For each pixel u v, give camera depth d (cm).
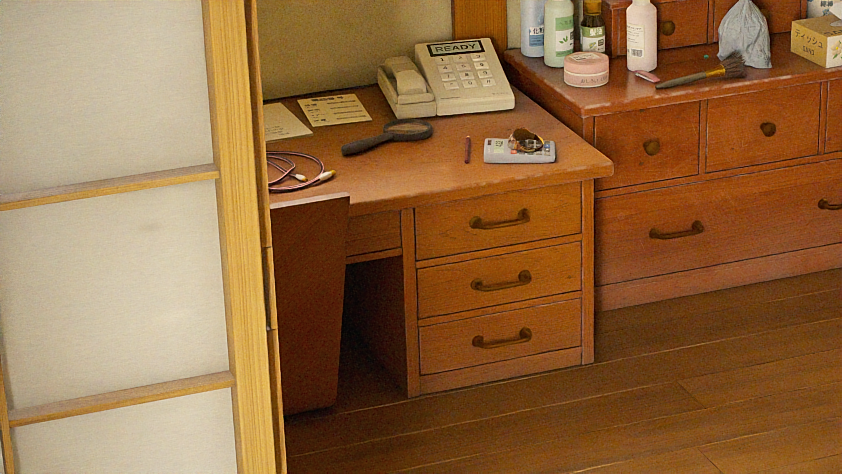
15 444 191.1
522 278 361.5
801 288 401.5
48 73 179.4
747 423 350.3
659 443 344.7
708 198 392.8
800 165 397.5
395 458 342.7
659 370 370.1
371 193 346.0
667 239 389.2
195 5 181.8
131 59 181.5
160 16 181.0
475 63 390.4
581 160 357.6
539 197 357.2
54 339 188.6
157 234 188.4
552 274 363.8
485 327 362.9
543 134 370.7
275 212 322.4
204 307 192.7
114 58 180.9
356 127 377.4
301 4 393.0
